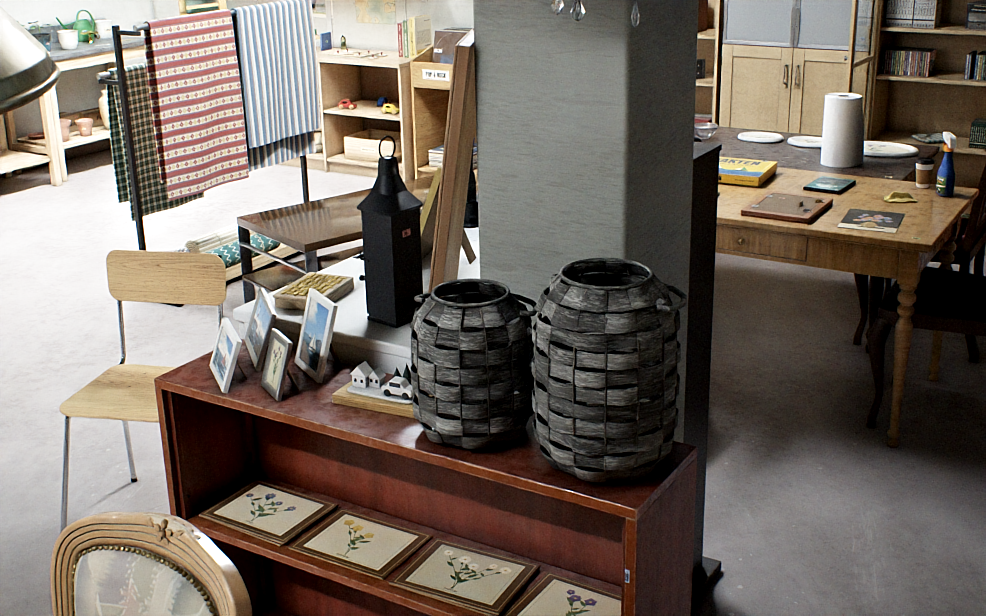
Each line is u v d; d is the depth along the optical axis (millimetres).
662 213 2698
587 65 2475
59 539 1955
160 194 5868
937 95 6318
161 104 5418
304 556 2655
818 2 6186
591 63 2468
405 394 2496
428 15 7811
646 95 2524
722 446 4165
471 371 2243
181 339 5246
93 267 6255
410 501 2775
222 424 2898
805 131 6419
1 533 3709
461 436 2296
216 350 2735
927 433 4226
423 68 7466
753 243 4178
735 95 6567
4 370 4954
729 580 3380
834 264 4045
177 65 5472
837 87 6260
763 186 4538
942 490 3839
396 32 8054
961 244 4723
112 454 4206
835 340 5073
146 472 4072
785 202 4243
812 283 5774
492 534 2670
